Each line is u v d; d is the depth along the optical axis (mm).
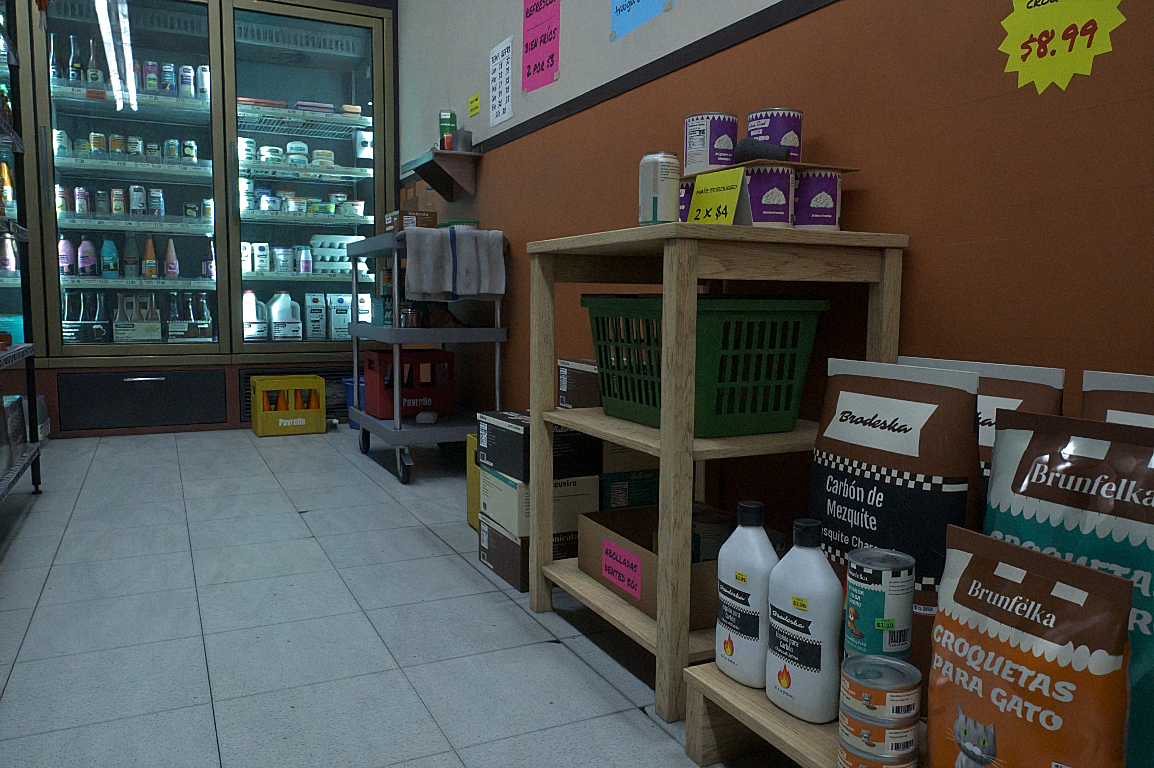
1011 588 827
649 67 2182
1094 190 1166
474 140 3385
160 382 4016
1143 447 874
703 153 1641
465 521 2505
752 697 1140
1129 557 839
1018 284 1274
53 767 1184
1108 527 865
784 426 1492
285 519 2508
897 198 1475
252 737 1269
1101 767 749
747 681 1166
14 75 2662
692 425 1290
